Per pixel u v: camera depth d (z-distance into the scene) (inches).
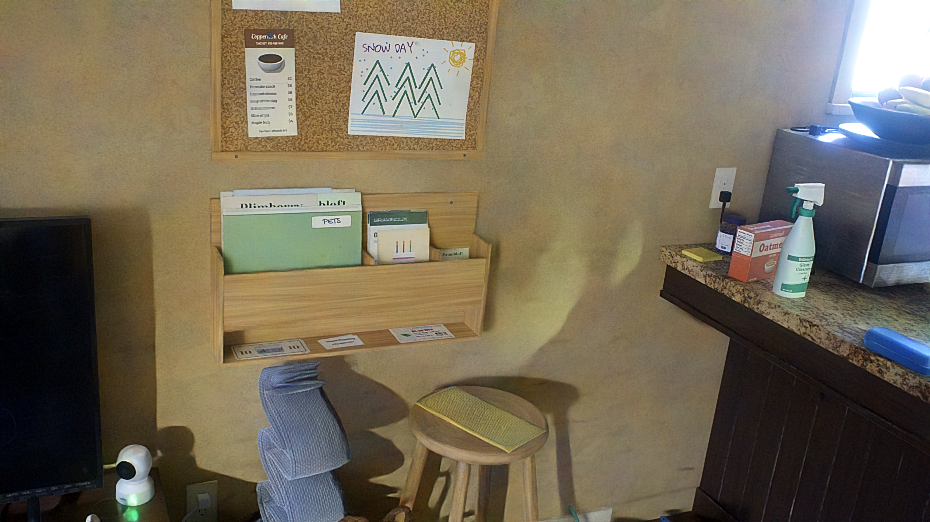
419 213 77.63
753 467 99.50
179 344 73.16
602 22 80.62
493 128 79.33
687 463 106.07
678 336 98.28
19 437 62.43
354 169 74.79
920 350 66.32
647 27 82.94
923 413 66.69
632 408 98.88
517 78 78.71
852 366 72.45
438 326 82.48
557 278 88.15
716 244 91.82
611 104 84.05
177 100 66.68
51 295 60.17
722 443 103.99
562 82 80.88
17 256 58.40
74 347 62.02
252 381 77.20
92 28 62.55
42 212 65.14
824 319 75.65
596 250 89.14
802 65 92.99
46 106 62.92
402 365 83.51
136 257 69.24
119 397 72.41
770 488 97.27
